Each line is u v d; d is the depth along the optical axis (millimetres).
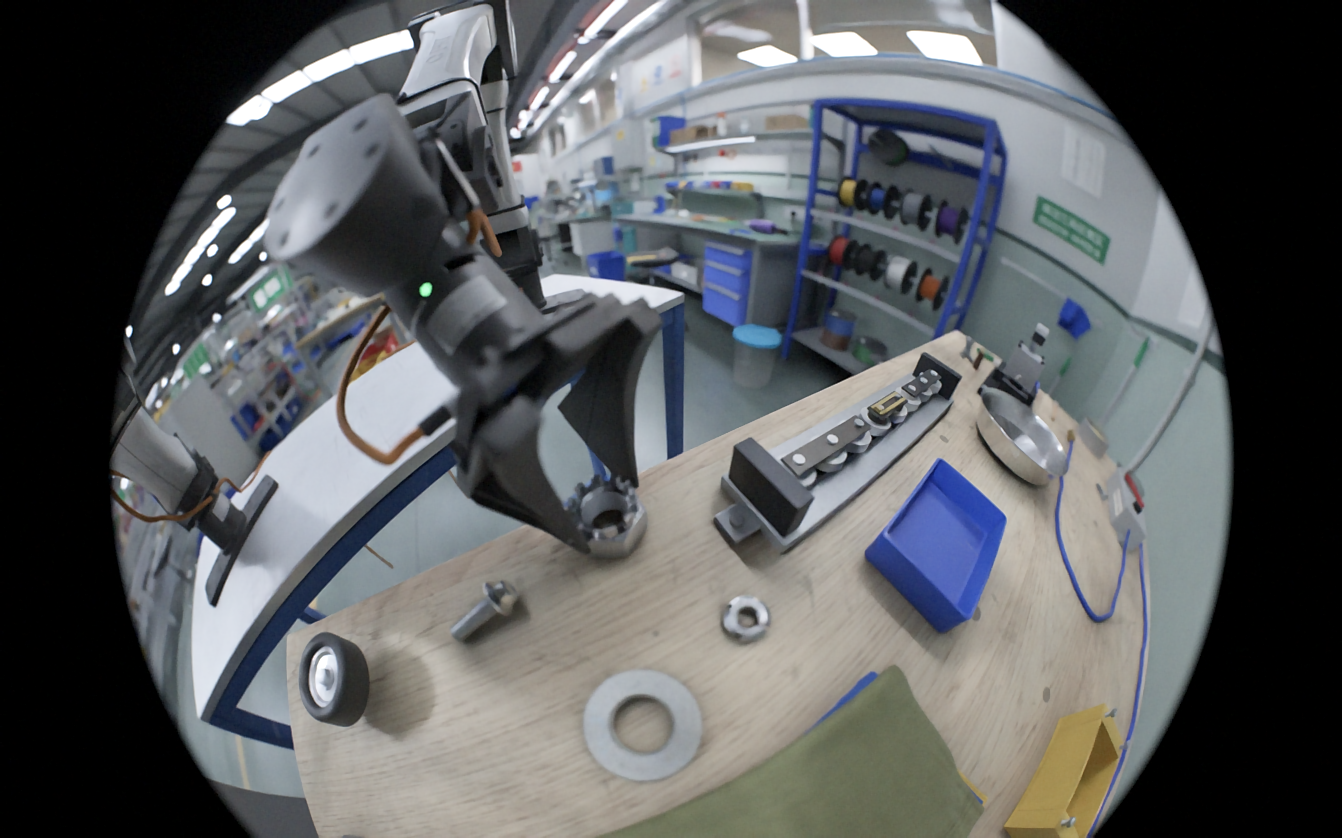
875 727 108
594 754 112
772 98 1242
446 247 101
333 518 183
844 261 1401
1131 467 211
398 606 164
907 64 459
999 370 336
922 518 204
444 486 1328
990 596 154
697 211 2558
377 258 64
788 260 1617
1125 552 116
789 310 1908
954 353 425
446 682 136
